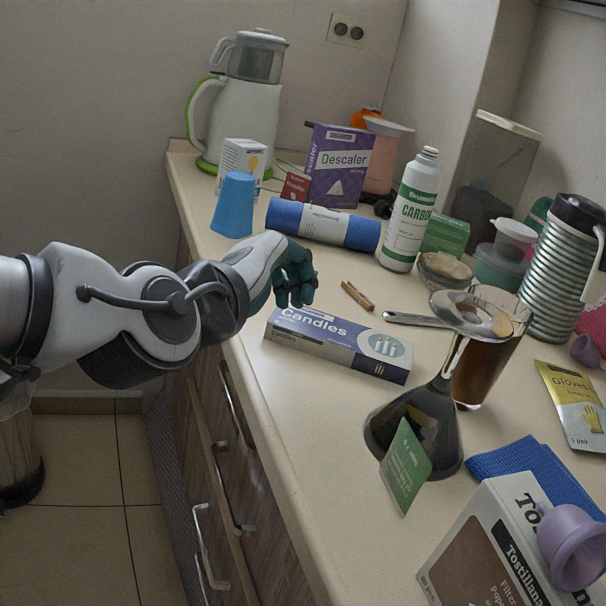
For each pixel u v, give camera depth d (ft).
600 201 2.696
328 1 3.750
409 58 3.979
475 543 0.966
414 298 2.593
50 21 3.124
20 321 0.796
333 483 1.411
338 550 1.206
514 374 2.146
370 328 2.066
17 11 2.950
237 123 3.484
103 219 4.192
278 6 3.666
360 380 1.879
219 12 3.559
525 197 3.335
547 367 2.168
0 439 3.477
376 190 3.820
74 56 3.371
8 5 2.884
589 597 0.703
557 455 1.693
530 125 3.232
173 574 3.814
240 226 2.738
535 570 0.779
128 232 4.332
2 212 3.824
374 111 4.218
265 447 1.525
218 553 2.787
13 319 0.784
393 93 4.241
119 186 4.089
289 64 3.977
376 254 3.002
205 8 3.506
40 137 3.625
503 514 0.902
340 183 3.492
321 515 1.300
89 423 5.089
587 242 2.201
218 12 3.557
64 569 3.515
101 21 3.289
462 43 3.310
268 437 1.520
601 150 2.644
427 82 3.763
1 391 3.313
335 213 2.875
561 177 3.000
